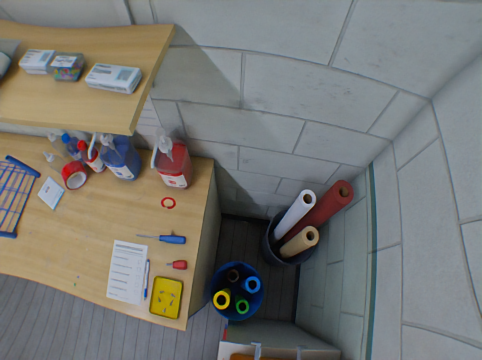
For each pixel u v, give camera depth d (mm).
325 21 396
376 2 335
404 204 581
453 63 395
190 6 408
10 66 395
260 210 1531
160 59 411
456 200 394
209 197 1033
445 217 418
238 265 1363
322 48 456
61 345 1405
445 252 404
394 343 501
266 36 457
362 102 570
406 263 530
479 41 356
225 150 921
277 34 448
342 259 954
